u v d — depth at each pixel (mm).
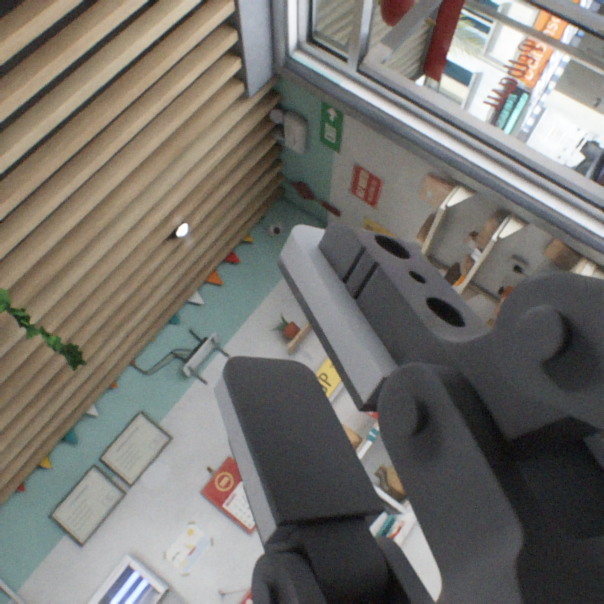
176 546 3092
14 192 1878
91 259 2460
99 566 3051
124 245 2654
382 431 67
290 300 3666
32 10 1583
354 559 88
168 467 3254
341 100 2711
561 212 2402
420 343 70
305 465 97
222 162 3025
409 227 3246
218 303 3653
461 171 2565
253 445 95
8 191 1879
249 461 95
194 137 2576
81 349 2922
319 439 104
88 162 2108
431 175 2634
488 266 3052
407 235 3328
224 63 2502
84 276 2590
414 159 2744
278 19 2484
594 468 64
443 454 58
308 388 114
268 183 3687
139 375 3463
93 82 1885
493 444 56
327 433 106
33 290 2253
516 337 51
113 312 2894
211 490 3190
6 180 1896
